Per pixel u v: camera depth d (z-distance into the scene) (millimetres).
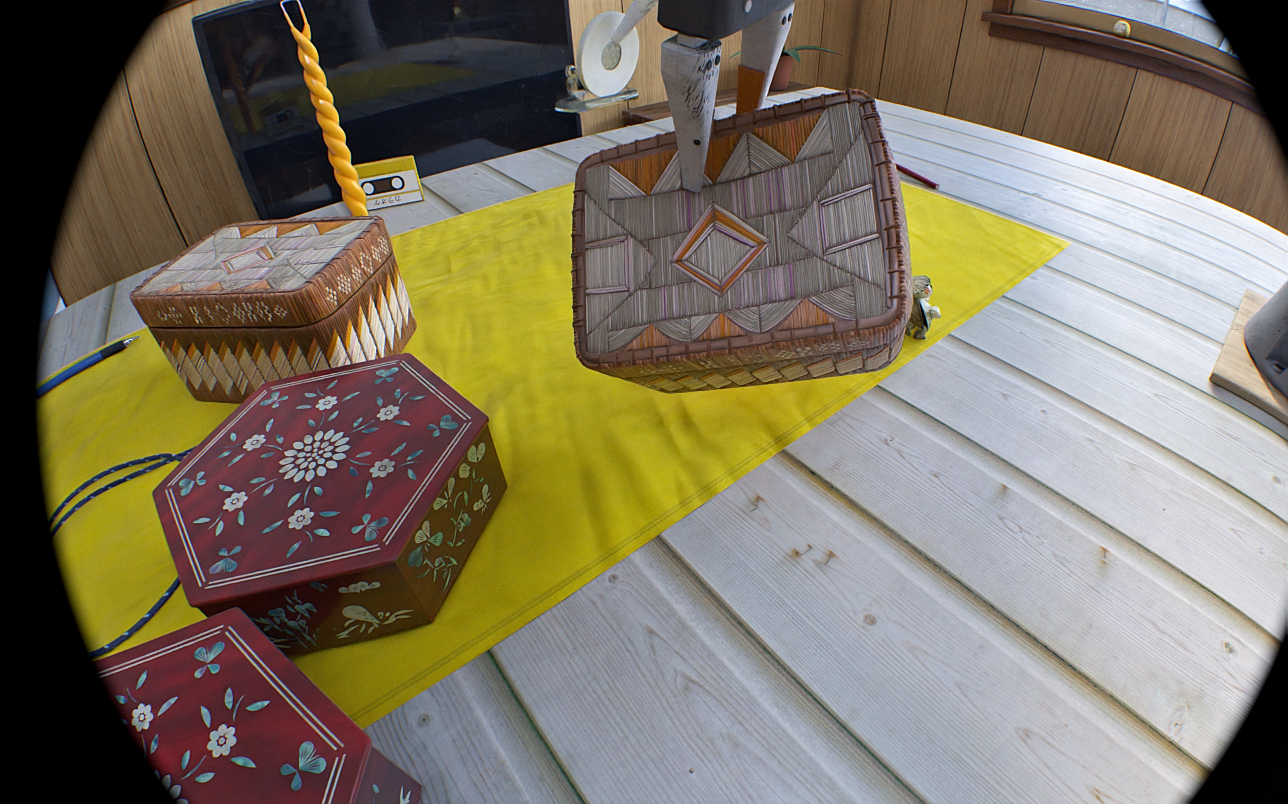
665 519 368
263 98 908
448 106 1152
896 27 2088
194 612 310
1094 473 390
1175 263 654
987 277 614
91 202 964
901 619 312
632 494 384
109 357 528
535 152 988
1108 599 313
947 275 617
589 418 444
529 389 473
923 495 380
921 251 663
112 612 303
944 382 474
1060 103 1765
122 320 589
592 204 348
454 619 314
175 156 1055
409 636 306
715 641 305
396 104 1078
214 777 183
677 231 324
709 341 306
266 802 180
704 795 246
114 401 470
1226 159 1435
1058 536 350
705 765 256
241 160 931
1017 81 1842
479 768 254
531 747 263
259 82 891
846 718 271
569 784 250
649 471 400
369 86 1026
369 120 1057
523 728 270
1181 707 258
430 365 502
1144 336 526
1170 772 232
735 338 301
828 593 326
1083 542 345
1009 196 812
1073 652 290
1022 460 403
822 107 304
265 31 857
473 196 827
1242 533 340
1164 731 250
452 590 329
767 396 462
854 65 2303
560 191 830
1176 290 600
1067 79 1713
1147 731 251
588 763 257
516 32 1172
